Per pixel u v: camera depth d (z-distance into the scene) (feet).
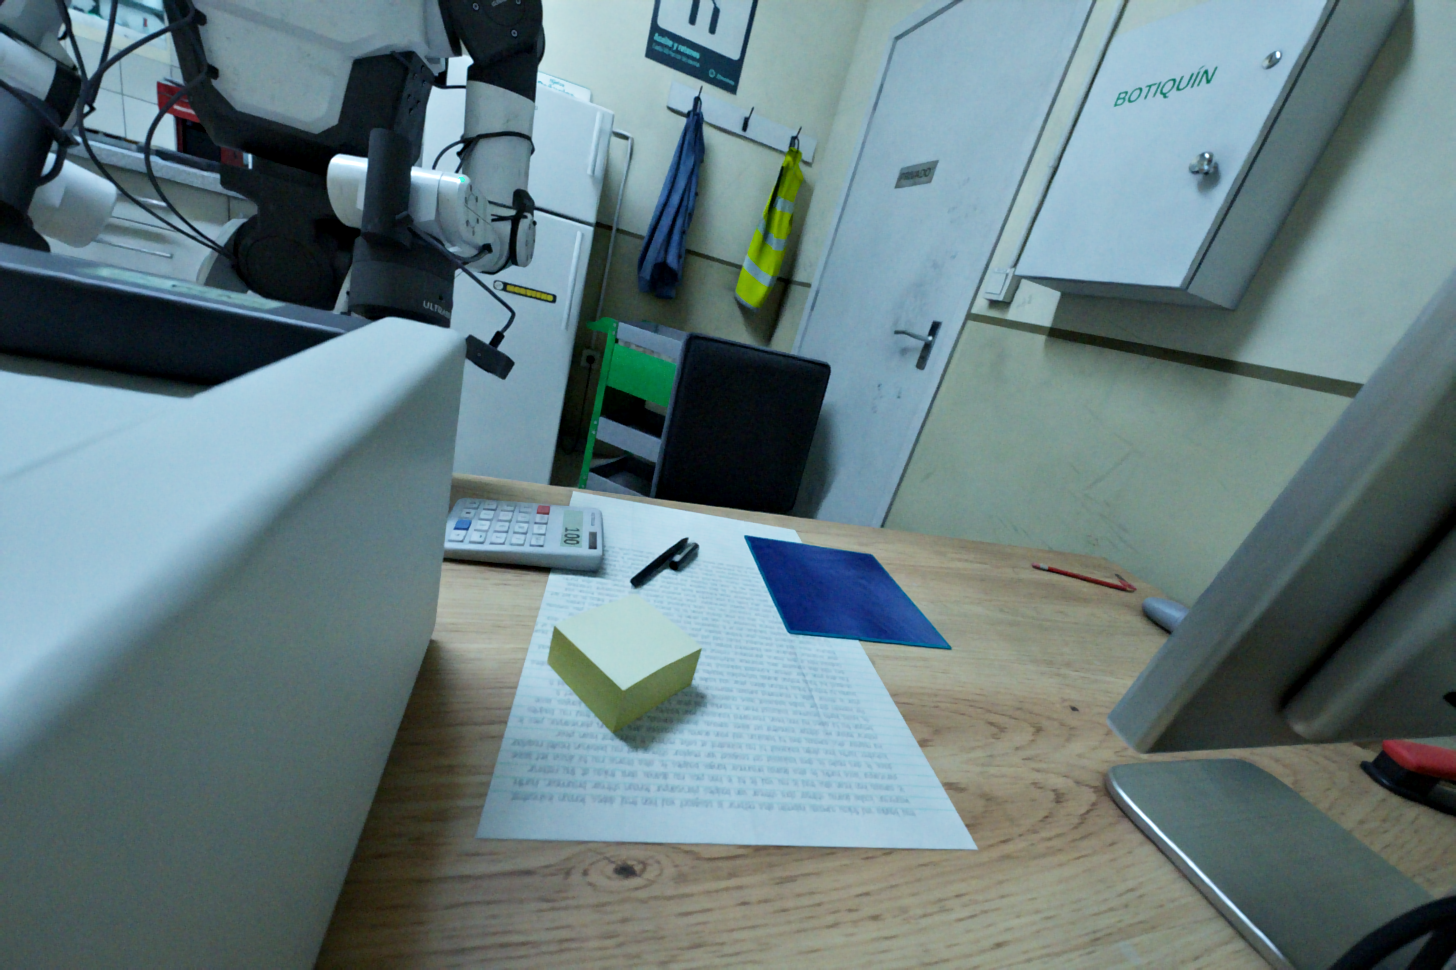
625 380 6.524
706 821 0.981
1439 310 0.636
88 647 0.227
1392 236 2.419
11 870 0.193
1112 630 2.260
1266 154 2.600
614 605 1.322
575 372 8.600
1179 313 3.202
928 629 1.845
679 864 0.899
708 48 7.405
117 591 0.253
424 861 0.804
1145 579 3.151
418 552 0.860
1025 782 1.292
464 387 6.374
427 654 1.171
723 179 8.099
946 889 0.984
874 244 6.561
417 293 1.645
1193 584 2.924
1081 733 1.534
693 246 8.350
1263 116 2.542
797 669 1.459
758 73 7.689
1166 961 0.967
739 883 0.896
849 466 6.317
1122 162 3.174
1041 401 3.999
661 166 7.810
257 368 0.823
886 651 1.659
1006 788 1.258
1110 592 2.685
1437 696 0.870
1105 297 3.654
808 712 1.315
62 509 0.292
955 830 1.108
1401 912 1.174
